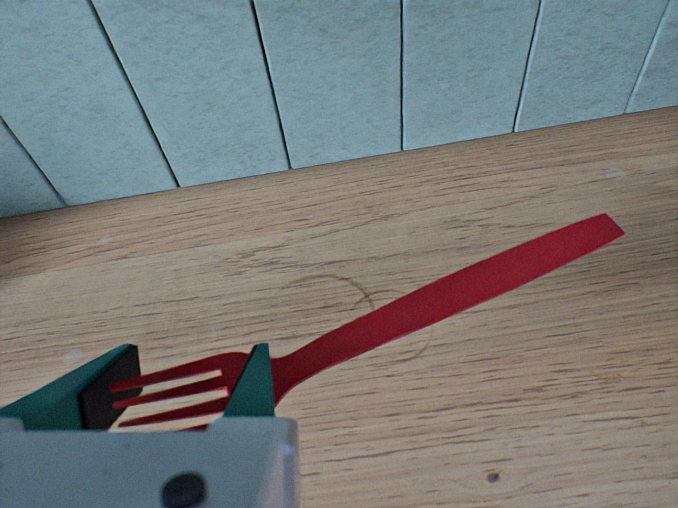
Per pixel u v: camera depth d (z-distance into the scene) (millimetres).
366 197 337
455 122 356
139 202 363
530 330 248
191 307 284
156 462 70
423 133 360
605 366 230
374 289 278
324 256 301
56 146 327
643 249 277
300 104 328
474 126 361
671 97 365
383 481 205
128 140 331
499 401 224
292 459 88
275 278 293
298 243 312
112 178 353
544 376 230
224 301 285
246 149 349
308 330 263
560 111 361
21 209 363
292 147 353
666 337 237
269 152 354
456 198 326
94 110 311
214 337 267
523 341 244
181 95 311
